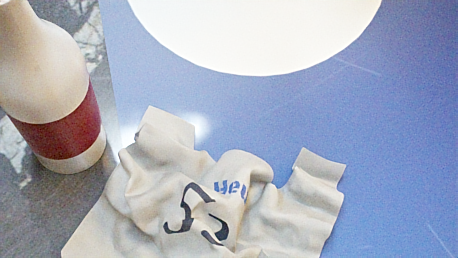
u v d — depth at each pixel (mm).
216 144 776
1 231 735
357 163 769
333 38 833
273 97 800
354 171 765
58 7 847
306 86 807
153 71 812
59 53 596
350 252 729
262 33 835
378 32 837
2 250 727
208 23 839
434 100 801
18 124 651
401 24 842
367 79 811
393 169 767
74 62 612
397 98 802
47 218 741
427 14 848
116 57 818
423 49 828
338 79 811
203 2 851
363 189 757
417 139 782
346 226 740
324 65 818
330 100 800
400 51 827
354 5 852
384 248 731
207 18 842
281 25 839
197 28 836
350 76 813
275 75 812
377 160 771
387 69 817
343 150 775
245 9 848
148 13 844
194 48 825
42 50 580
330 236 735
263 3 852
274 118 790
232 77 810
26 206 746
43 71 589
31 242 730
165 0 851
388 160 771
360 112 794
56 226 737
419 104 799
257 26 838
